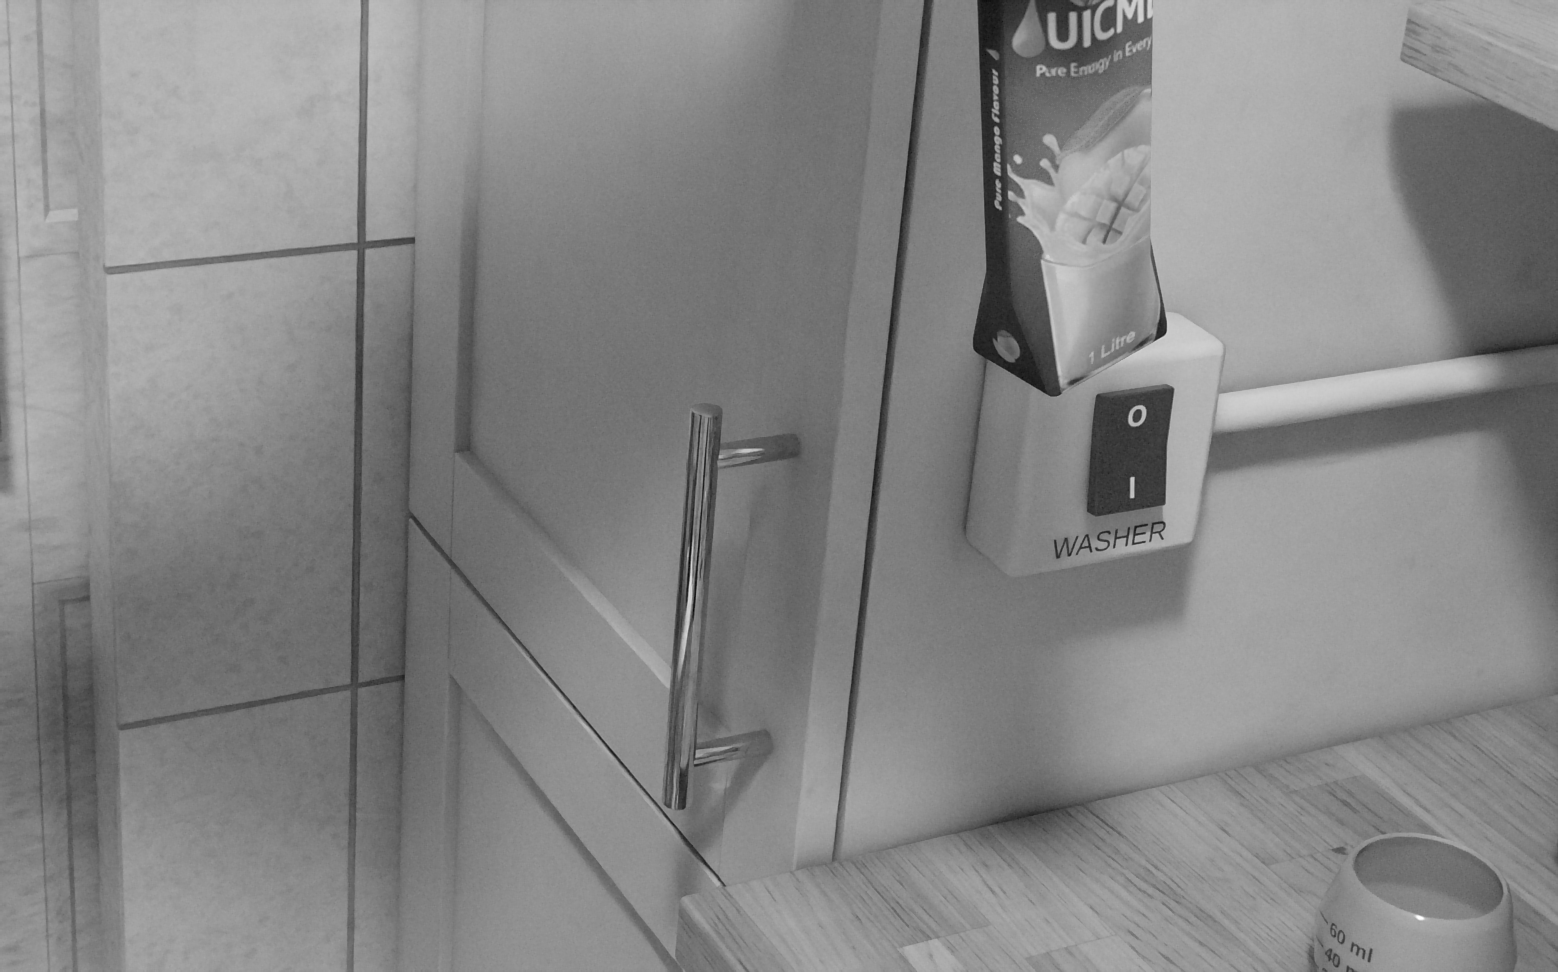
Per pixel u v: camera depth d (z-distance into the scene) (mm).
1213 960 1002
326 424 1349
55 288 1313
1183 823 1088
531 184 1203
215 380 1310
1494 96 928
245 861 1437
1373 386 1058
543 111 1180
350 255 1316
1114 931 1014
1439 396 1077
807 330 972
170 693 1371
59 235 1307
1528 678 1210
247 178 1273
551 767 1258
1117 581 1059
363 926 1494
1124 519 996
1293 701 1140
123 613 1339
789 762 1034
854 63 916
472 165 1255
